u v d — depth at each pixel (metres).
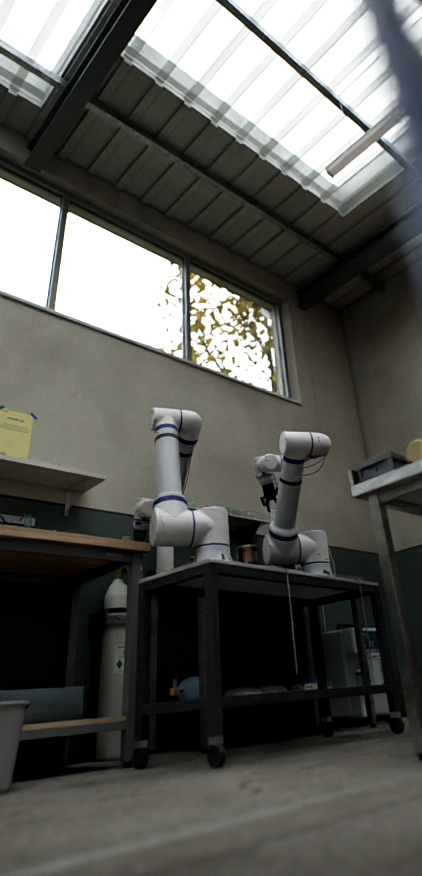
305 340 5.764
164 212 5.058
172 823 1.020
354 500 5.182
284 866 0.684
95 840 0.937
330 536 4.741
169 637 3.361
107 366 3.897
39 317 3.687
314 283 5.915
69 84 3.854
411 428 5.342
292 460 2.911
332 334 6.190
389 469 1.926
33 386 3.447
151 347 4.228
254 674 3.657
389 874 0.616
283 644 3.921
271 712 3.624
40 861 0.828
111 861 0.788
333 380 5.805
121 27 3.381
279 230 5.366
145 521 3.222
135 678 2.441
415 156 0.214
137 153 4.503
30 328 3.606
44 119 4.152
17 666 2.753
